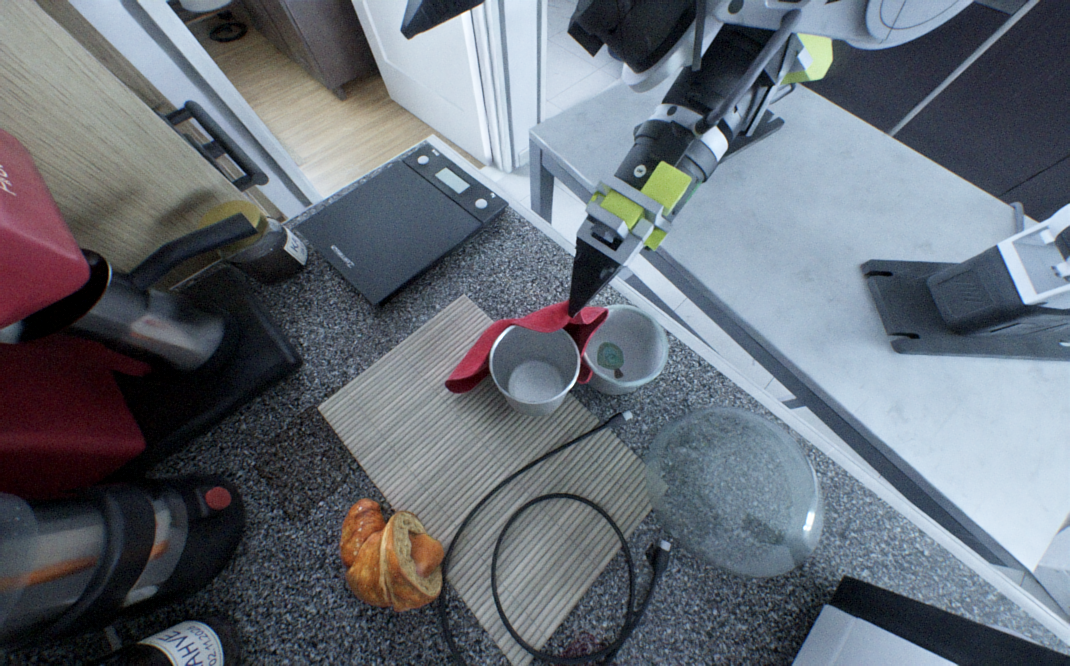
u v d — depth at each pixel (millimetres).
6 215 175
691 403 369
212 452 345
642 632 291
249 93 1947
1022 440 350
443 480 332
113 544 224
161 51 685
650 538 318
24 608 185
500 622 289
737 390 376
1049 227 316
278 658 282
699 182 235
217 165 573
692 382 379
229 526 298
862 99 1425
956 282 384
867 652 238
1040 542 314
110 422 294
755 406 369
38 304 190
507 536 314
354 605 296
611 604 298
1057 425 357
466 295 420
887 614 246
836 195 482
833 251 443
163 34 728
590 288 253
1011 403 366
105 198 340
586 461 340
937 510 346
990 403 365
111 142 318
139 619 291
